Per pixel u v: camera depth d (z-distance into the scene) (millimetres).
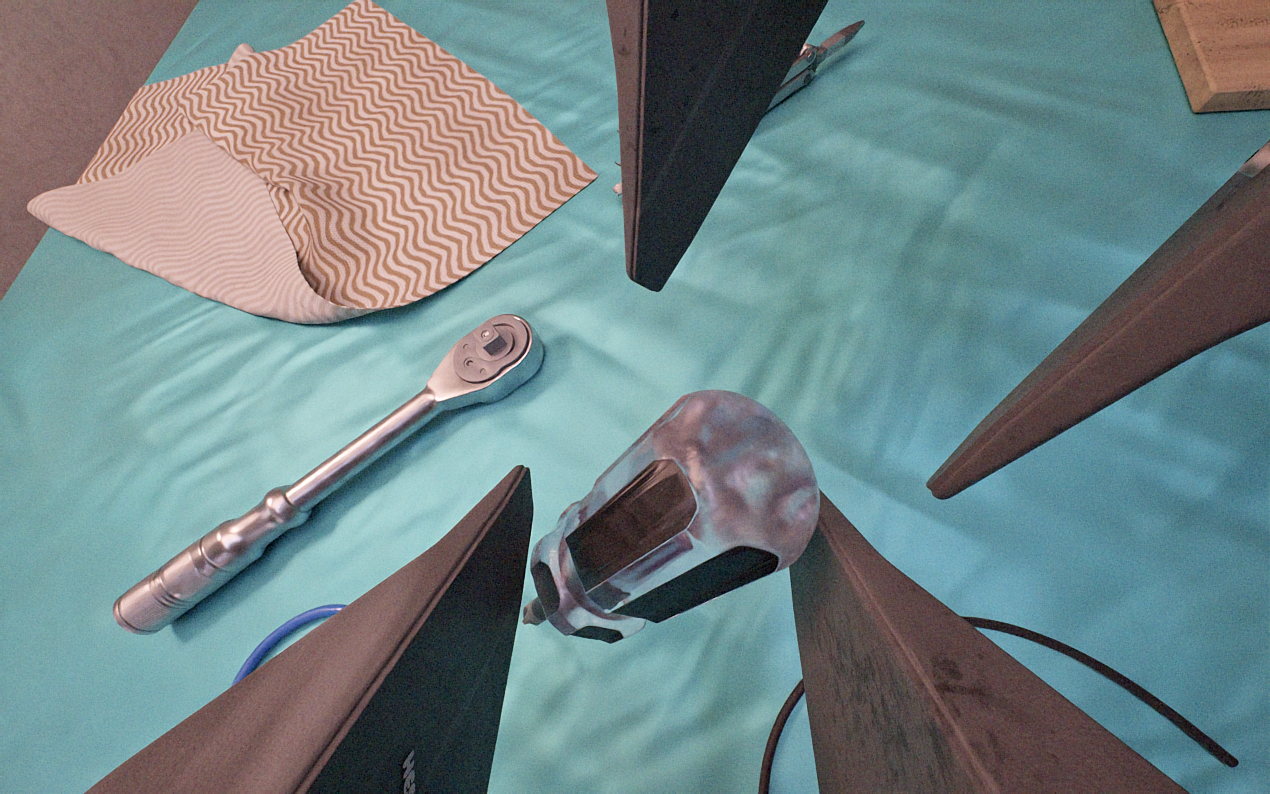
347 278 340
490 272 322
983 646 57
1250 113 271
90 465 321
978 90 308
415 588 67
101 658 270
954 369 248
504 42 409
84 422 336
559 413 276
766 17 88
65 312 381
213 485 299
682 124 88
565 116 364
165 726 251
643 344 283
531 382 287
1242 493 208
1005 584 211
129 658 267
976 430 77
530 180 345
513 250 326
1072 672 196
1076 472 221
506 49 406
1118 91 290
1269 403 218
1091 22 312
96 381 348
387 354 312
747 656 217
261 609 265
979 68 314
